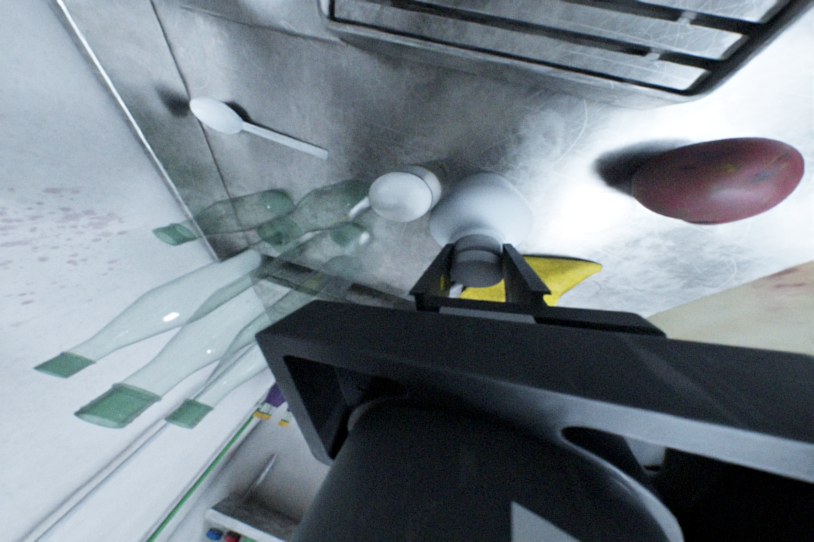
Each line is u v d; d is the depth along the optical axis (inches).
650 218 8.14
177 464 25.47
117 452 16.64
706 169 5.15
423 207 4.66
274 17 6.66
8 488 11.35
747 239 7.76
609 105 6.32
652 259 9.24
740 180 4.92
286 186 11.98
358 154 9.50
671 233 8.31
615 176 7.50
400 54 6.37
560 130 7.03
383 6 5.39
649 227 8.37
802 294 37.01
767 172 4.79
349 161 9.86
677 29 4.48
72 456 13.61
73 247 9.19
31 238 8.09
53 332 9.94
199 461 30.41
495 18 5.11
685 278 9.43
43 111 7.07
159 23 8.00
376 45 6.09
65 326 10.22
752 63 5.16
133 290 12.09
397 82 7.30
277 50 7.59
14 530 12.65
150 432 18.80
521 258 3.39
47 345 9.97
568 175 7.87
